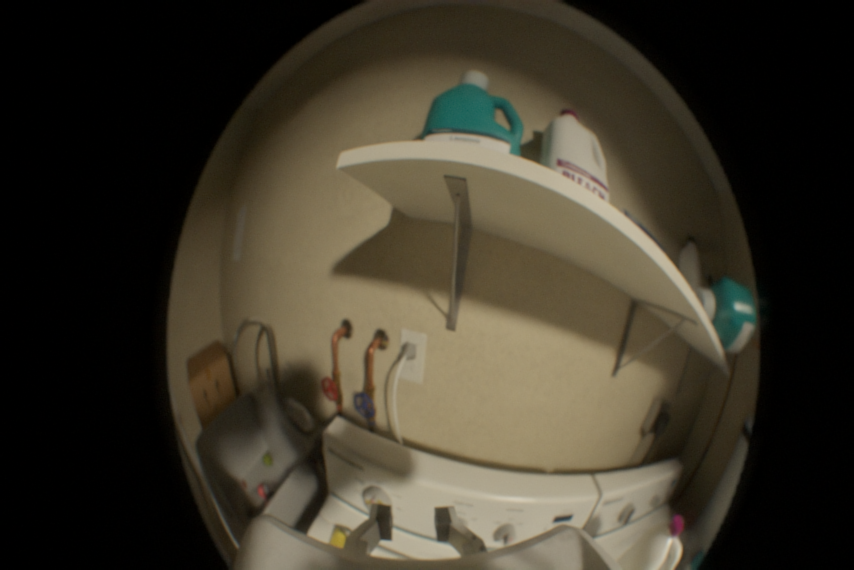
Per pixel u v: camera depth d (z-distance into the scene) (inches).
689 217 9.50
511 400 19.14
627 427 19.25
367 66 8.67
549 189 5.23
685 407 17.67
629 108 7.13
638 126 7.93
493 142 8.57
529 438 20.27
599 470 21.47
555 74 8.53
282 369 21.63
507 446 20.75
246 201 13.59
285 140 11.21
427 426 20.82
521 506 12.41
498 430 20.22
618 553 9.90
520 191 6.23
